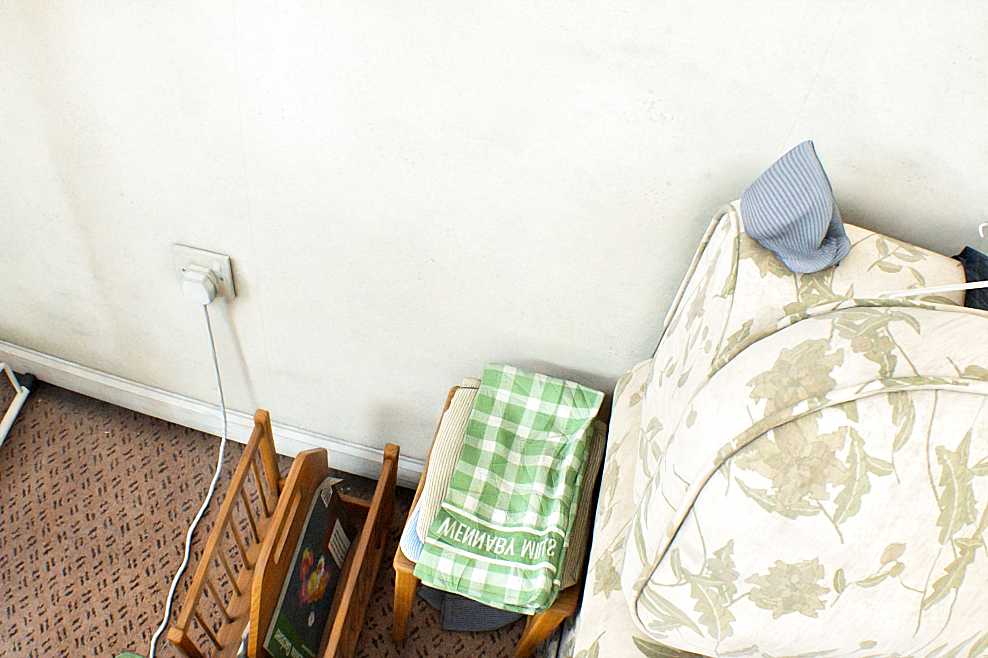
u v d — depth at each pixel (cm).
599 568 80.4
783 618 53.8
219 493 135.4
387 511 126.0
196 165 90.8
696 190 78.6
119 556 125.2
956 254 75.1
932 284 64.0
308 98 79.8
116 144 90.3
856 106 65.5
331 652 93.7
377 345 111.7
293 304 108.4
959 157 65.8
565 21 66.8
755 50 64.2
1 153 95.4
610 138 76.1
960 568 48.4
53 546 124.0
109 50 78.5
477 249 92.6
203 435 141.9
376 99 78.3
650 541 60.5
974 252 66.6
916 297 63.1
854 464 46.5
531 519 90.3
